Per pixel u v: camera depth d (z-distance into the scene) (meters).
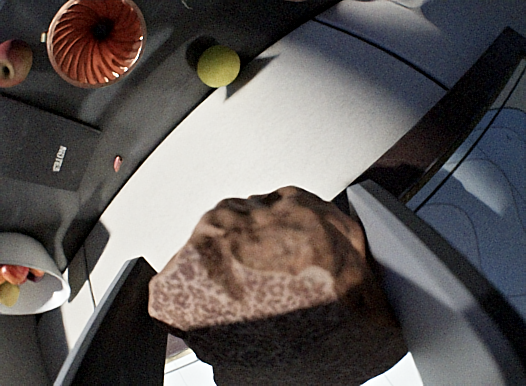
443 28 0.226
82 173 0.330
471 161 0.165
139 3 0.200
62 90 0.220
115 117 0.312
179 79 0.332
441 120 0.176
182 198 0.332
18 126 0.193
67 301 0.435
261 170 0.287
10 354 0.357
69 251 0.449
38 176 0.268
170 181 0.355
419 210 0.180
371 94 0.253
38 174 0.266
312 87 0.293
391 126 0.232
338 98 0.271
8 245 0.246
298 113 0.290
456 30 0.215
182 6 0.236
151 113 0.350
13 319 0.467
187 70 0.327
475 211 0.153
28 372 0.377
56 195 0.329
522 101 0.139
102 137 0.321
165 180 0.361
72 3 0.111
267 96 0.322
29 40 0.137
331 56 0.297
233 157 0.313
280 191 0.063
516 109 0.143
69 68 0.164
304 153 0.269
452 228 0.161
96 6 0.142
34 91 0.189
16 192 0.257
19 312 0.309
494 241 0.136
